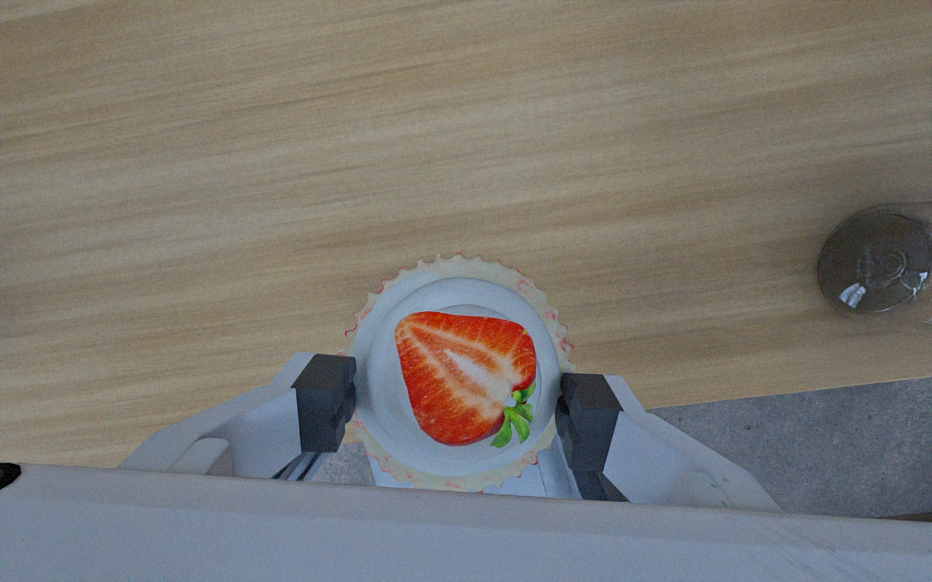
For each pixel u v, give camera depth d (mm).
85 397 217
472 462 97
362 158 190
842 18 171
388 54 182
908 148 178
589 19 176
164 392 214
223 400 213
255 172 193
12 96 193
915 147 178
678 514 50
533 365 72
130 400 216
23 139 196
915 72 173
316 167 192
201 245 200
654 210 187
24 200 201
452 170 189
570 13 176
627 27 176
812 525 50
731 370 198
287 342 206
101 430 220
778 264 188
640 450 79
